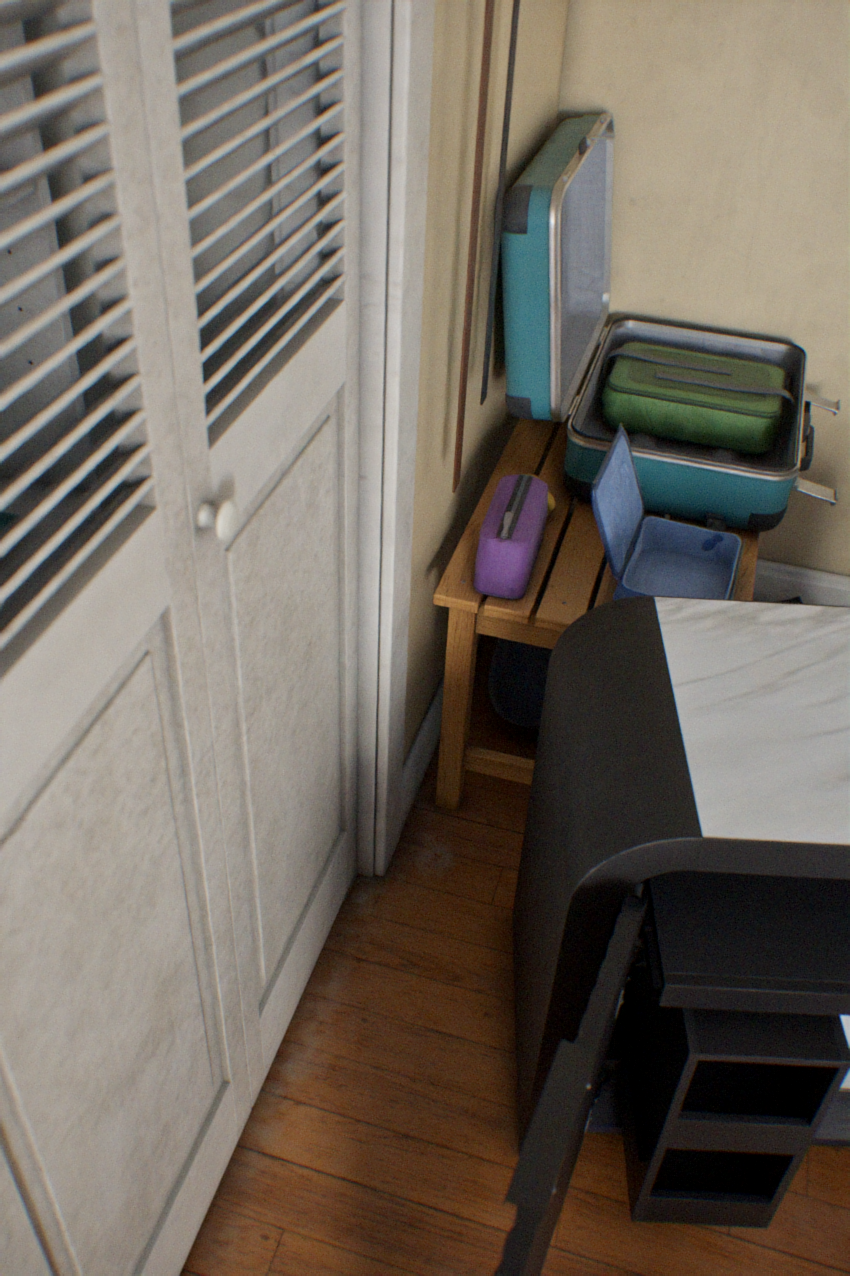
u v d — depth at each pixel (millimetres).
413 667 1864
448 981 1749
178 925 1142
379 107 1138
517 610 1684
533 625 1732
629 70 1980
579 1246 1454
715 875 1254
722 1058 1153
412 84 1135
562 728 1362
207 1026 1322
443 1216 1475
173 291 836
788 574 2478
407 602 1621
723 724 1252
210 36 821
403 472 1437
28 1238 944
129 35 708
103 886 950
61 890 877
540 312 1724
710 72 1945
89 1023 982
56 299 1230
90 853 912
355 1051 1651
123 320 794
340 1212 1474
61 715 810
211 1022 1334
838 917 1217
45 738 795
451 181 1440
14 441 683
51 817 836
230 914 1285
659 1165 1299
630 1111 1426
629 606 1419
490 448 2126
